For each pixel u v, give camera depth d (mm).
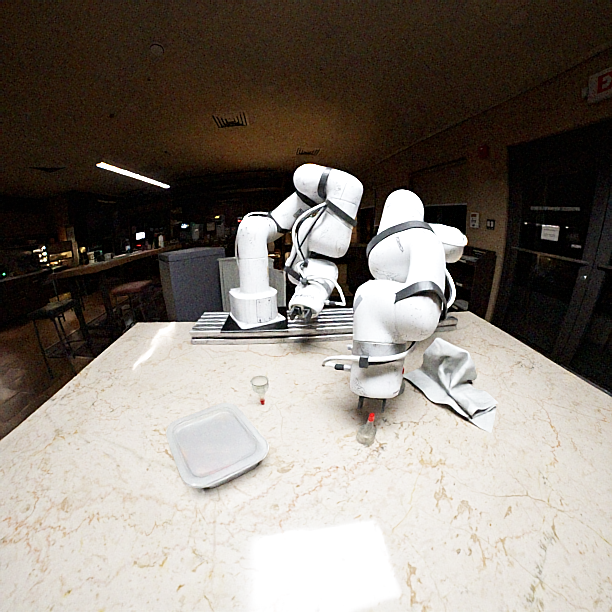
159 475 199
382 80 1328
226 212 5931
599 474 120
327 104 1919
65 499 119
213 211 5847
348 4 595
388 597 89
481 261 1728
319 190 452
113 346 497
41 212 2612
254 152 3655
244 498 197
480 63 798
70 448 181
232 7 586
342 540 149
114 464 189
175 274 1829
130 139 1929
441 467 224
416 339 250
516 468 181
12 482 103
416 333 240
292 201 591
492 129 1306
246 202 5929
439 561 110
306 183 445
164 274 2040
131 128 1679
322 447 286
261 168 4901
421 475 219
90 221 4527
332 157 4089
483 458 217
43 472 133
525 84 802
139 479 183
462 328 673
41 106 767
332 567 121
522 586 67
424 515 163
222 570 110
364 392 282
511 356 471
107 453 200
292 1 585
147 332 606
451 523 144
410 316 237
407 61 1006
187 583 92
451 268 2161
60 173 1994
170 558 108
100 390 321
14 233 2069
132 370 411
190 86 1281
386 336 267
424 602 80
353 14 660
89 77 750
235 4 570
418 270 247
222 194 5687
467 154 1758
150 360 463
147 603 69
